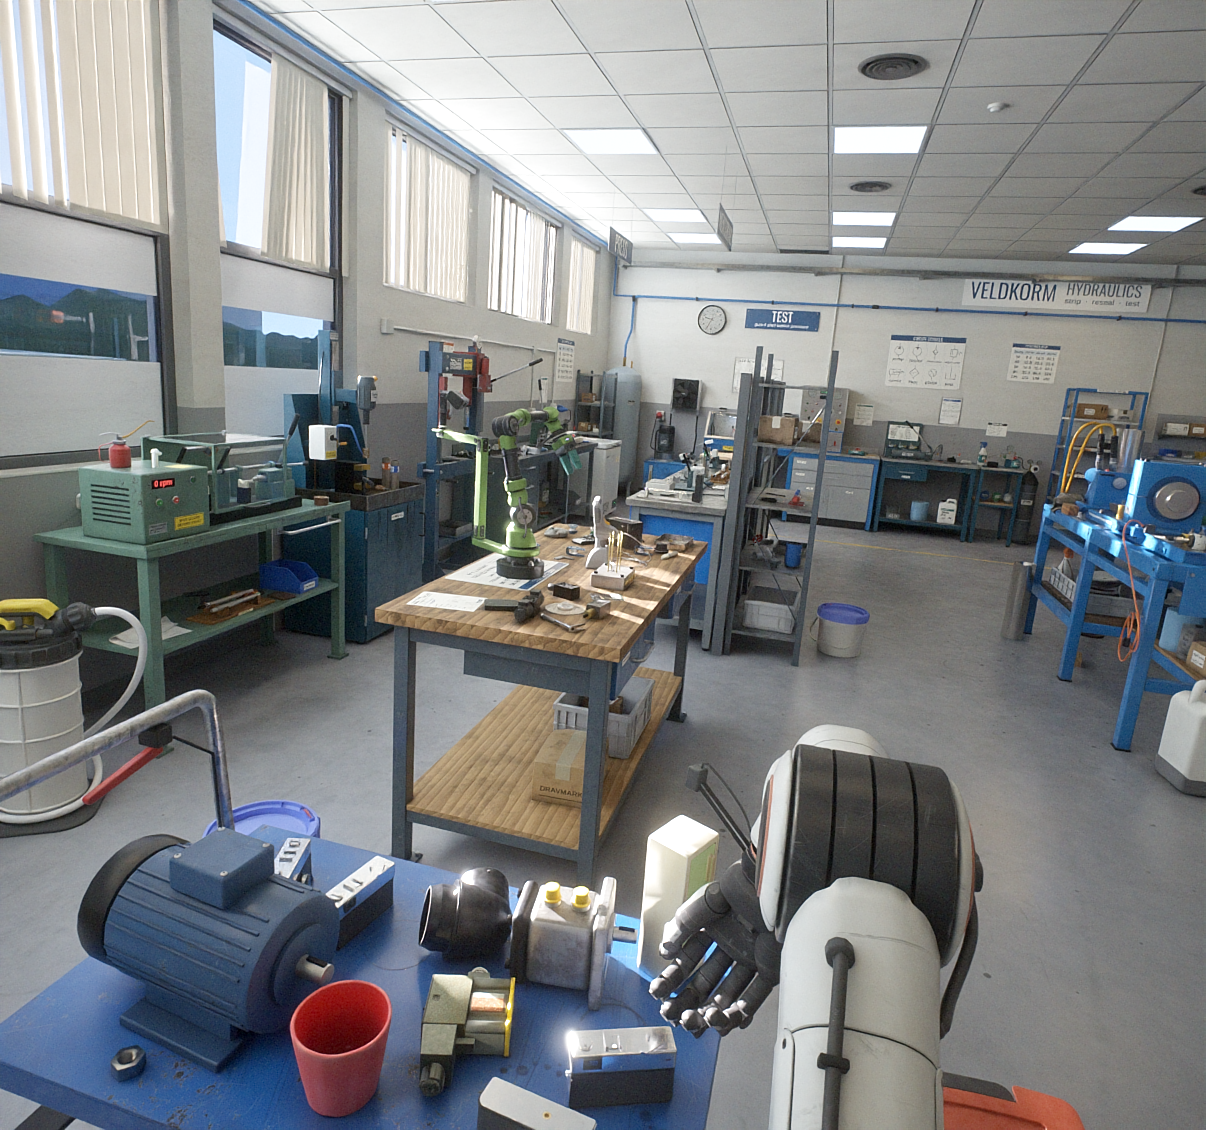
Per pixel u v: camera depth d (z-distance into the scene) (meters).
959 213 6.855
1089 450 8.638
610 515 9.100
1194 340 8.533
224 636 4.098
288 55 4.063
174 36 3.385
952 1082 1.250
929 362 9.290
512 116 5.118
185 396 3.717
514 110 4.997
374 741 3.291
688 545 3.444
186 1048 0.907
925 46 3.671
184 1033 0.926
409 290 5.612
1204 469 3.940
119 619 3.310
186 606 3.538
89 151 3.100
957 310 9.045
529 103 4.847
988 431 9.255
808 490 9.397
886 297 9.294
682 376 10.125
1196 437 8.525
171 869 0.929
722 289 9.789
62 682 2.526
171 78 3.426
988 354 9.109
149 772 2.927
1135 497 4.057
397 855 2.485
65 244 3.134
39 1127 1.299
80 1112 0.866
